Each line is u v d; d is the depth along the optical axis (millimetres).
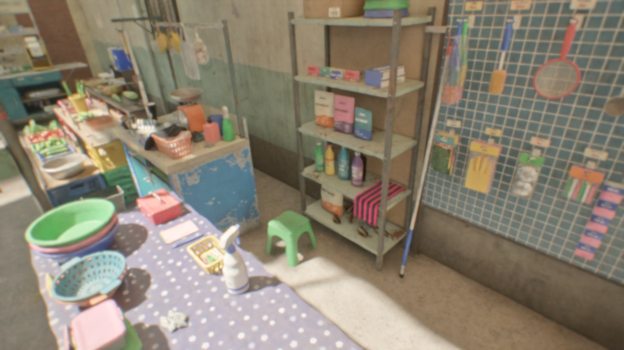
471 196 1900
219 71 3539
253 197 2626
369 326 1886
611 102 1266
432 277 2193
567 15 1311
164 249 1396
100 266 1242
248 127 3526
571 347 1725
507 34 1402
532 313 1917
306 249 2493
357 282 2182
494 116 1652
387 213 2472
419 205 2202
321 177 2410
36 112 5442
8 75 4987
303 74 2191
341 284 2172
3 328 1977
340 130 2201
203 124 2546
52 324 1085
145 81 5369
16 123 5694
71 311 1128
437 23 1732
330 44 2279
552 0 1332
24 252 2600
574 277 1699
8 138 1386
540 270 1813
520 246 1845
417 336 1818
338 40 2217
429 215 2222
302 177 2528
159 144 2174
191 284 1214
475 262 2095
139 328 1056
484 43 1566
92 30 6543
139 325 1066
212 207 2378
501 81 1480
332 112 2248
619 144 1344
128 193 3166
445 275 2204
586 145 1424
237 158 2395
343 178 2347
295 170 3180
